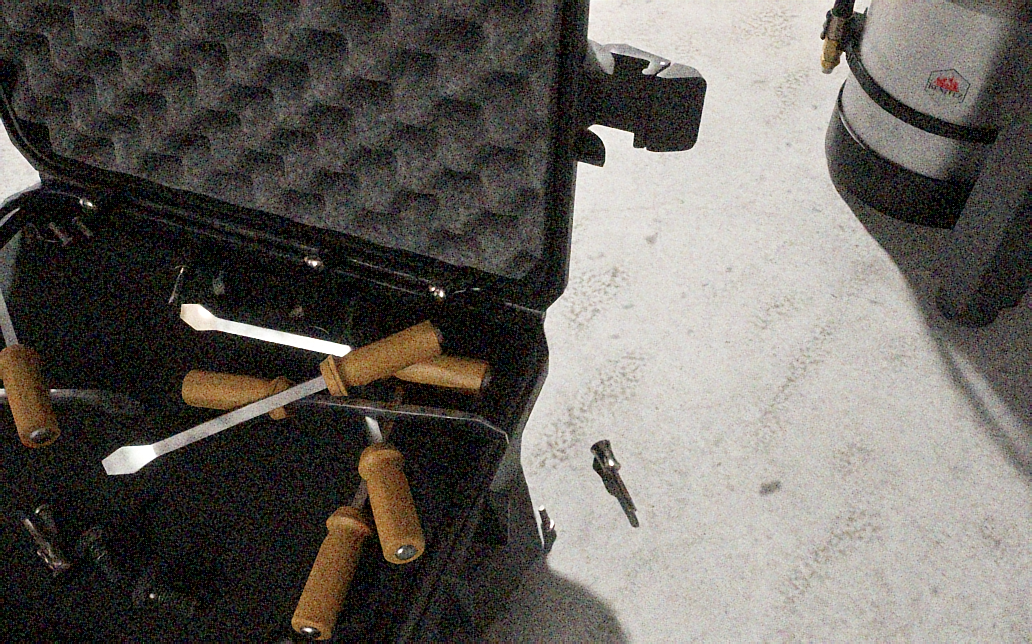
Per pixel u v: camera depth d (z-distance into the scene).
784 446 0.752
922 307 0.840
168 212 0.716
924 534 0.705
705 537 0.704
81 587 0.550
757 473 0.737
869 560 0.693
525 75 0.555
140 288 0.689
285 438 0.612
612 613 0.668
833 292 0.850
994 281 0.780
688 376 0.793
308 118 0.611
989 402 0.778
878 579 0.684
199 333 0.664
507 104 0.559
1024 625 0.663
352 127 0.619
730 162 0.955
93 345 0.658
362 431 0.615
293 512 0.580
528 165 0.577
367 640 0.531
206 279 0.695
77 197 0.726
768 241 0.888
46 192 0.730
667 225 0.901
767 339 0.817
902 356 0.806
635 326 0.826
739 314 0.834
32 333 0.664
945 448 0.751
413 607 0.527
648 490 0.728
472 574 0.677
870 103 0.855
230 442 0.610
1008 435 0.758
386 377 0.615
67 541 0.568
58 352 0.654
